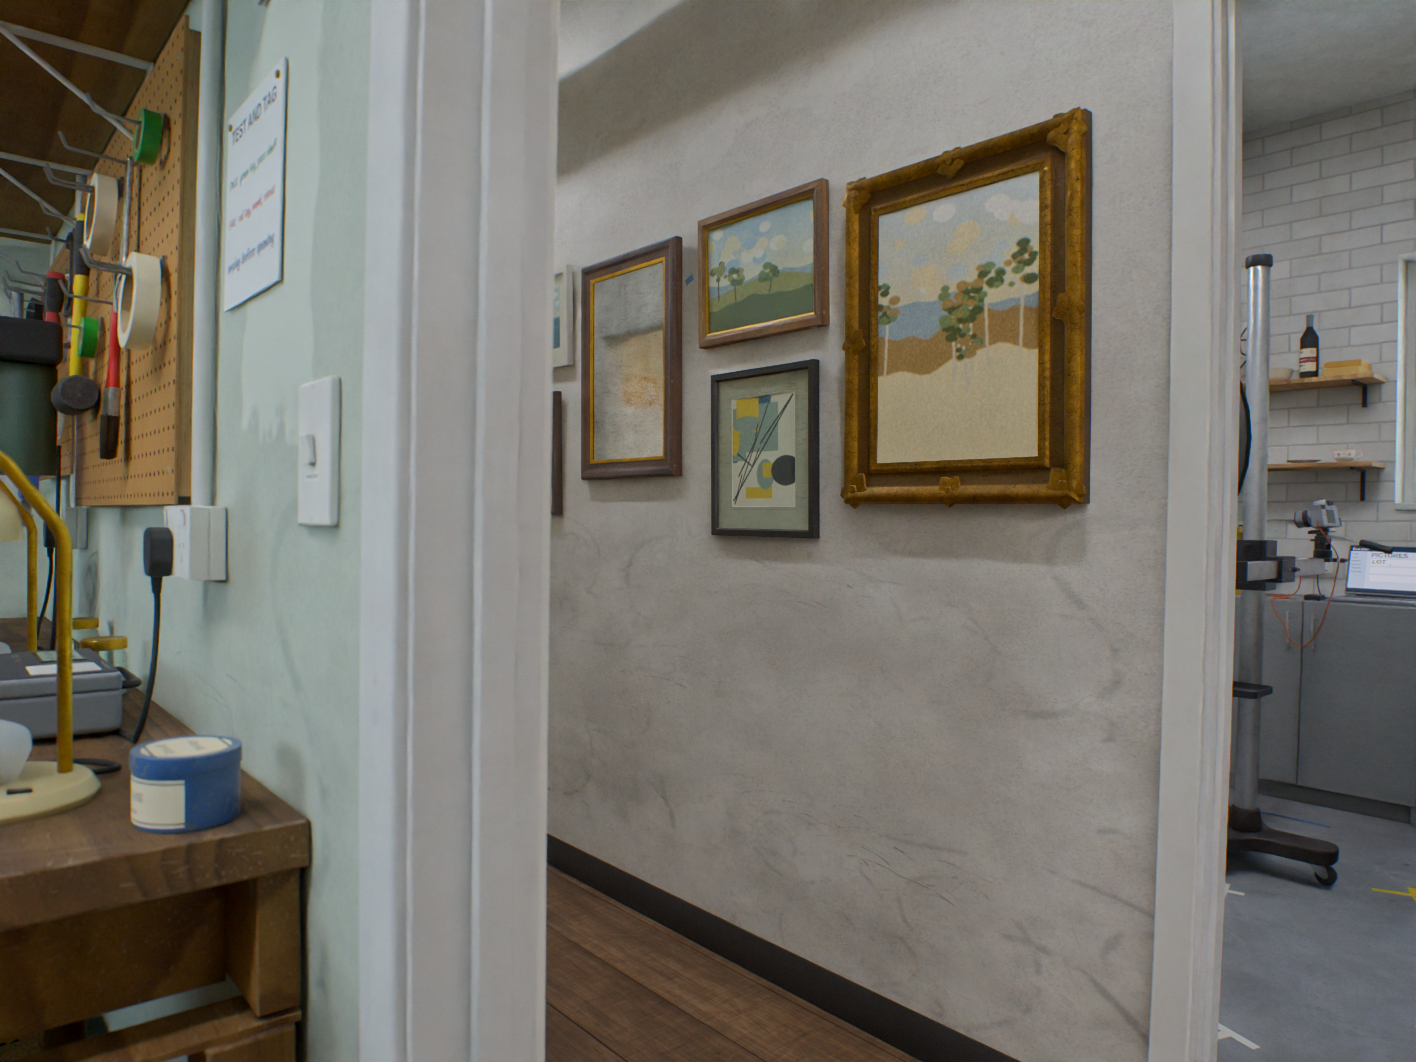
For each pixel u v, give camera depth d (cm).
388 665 61.7
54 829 71.5
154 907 77.2
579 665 295.8
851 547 212.8
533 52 66.5
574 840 297.8
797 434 223.1
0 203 184.7
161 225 110.5
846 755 213.6
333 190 73.0
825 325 218.0
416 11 61.2
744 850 238.9
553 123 69.0
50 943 72.3
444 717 63.1
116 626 145.2
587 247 293.2
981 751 187.2
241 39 93.9
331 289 73.1
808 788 222.4
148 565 97.1
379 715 62.4
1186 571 156.1
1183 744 156.3
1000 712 184.1
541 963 69.9
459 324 63.2
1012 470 179.3
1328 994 224.9
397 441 61.2
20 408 146.8
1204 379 153.9
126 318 110.5
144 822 71.3
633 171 275.3
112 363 122.9
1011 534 182.4
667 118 263.4
